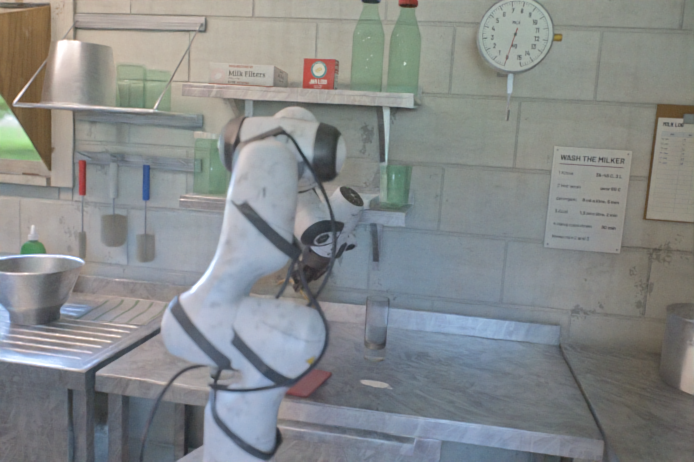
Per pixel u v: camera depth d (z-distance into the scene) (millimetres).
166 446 2098
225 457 918
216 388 907
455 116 1788
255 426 917
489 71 1756
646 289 1758
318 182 994
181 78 1921
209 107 1917
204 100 1917
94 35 1954
